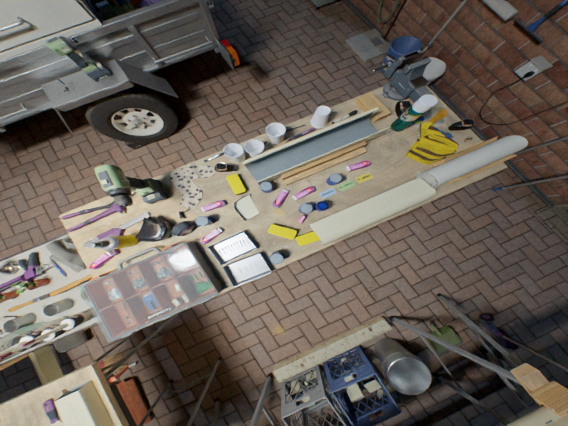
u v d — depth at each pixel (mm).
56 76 1106
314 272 1558
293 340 1480
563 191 1485
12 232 1639
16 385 1451
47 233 1634
